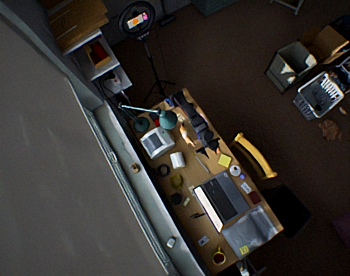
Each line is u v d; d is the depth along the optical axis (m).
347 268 1.874
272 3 2.794
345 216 1.814
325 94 2.266
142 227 0.861
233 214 1.435
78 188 0.570
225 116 2.411
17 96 0.502
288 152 2.237
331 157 2.167
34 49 0.791
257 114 2.381
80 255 0.401
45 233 0.343
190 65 2.630
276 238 2.022
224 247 1.399
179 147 1.611
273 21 2.699
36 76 0.695
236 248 1.355
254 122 2.360
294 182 2.150
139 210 1.298
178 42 2.737
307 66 2.206
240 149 1.680
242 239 1.357
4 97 0.432
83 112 1.027
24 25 0.744
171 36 2.773
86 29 1.064
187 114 1.176
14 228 0.281
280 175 2.184
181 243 1.268
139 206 1.319
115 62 1.386
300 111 2.342
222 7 2.702
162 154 1.601
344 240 1.786
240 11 2.785
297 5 2.760
